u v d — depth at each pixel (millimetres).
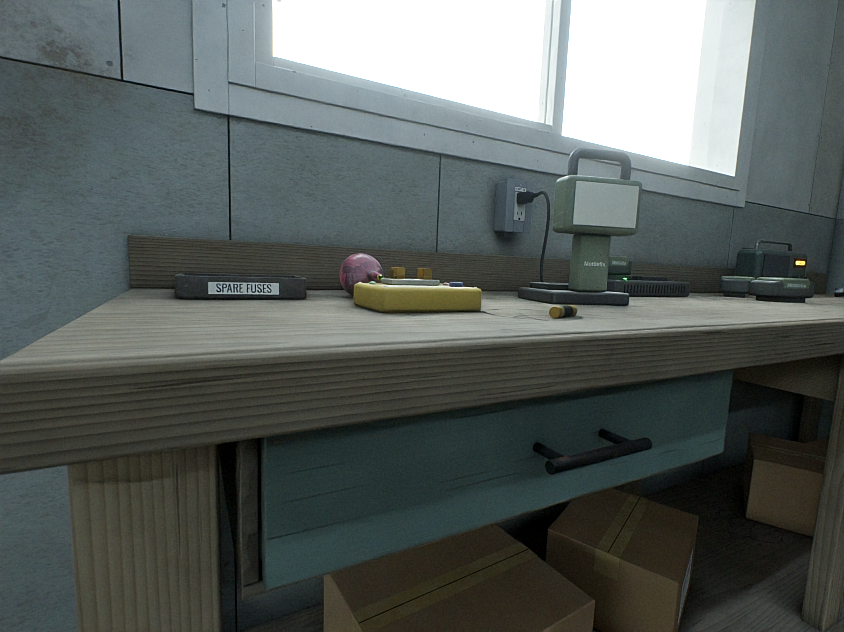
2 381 203
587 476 454
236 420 254
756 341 524
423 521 362
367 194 936
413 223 995
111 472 286
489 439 385
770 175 1683
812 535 1292
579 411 436
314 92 848
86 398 218
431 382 314
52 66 675
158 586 308
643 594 866
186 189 778
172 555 310
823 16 1721
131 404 228
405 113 941
